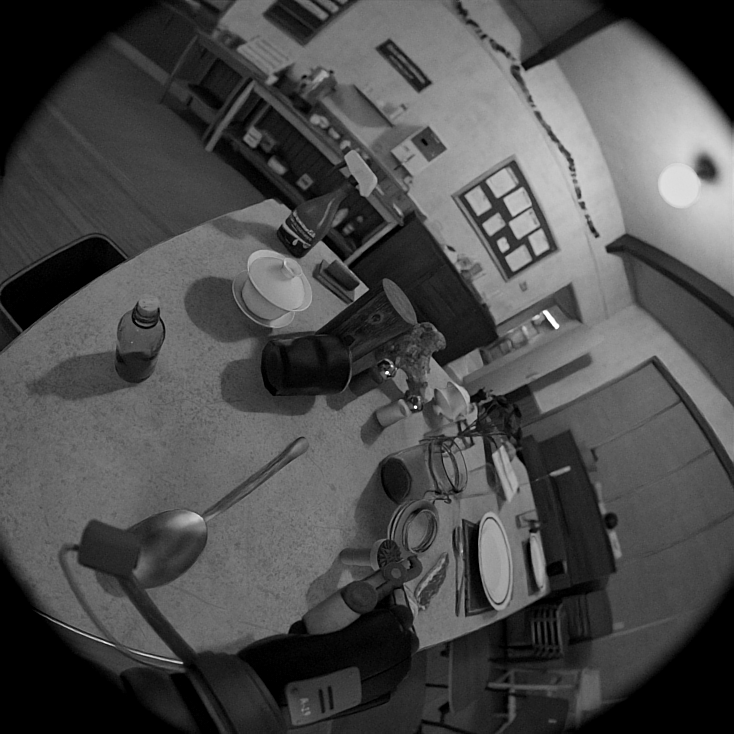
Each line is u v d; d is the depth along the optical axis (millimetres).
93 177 653
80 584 64
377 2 925
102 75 647
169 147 1158
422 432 544
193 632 102
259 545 191
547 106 1386
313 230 437
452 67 1322
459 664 524
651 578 937
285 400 308
